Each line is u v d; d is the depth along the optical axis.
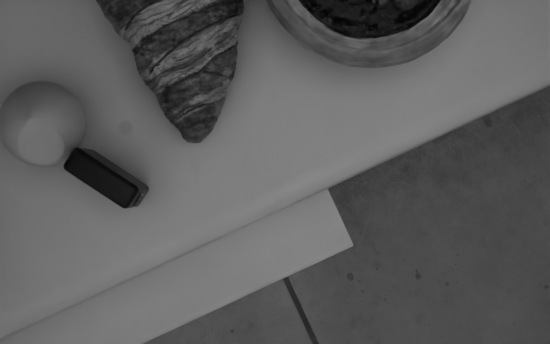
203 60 0.735
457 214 1.621
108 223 0.771
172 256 0.778
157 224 0.771
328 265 1.620
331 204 0.790
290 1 0.701
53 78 0.772
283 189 0.772
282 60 0.772
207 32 0.727
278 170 0.771
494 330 1.620
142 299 0.790
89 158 0.714
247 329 1.620
